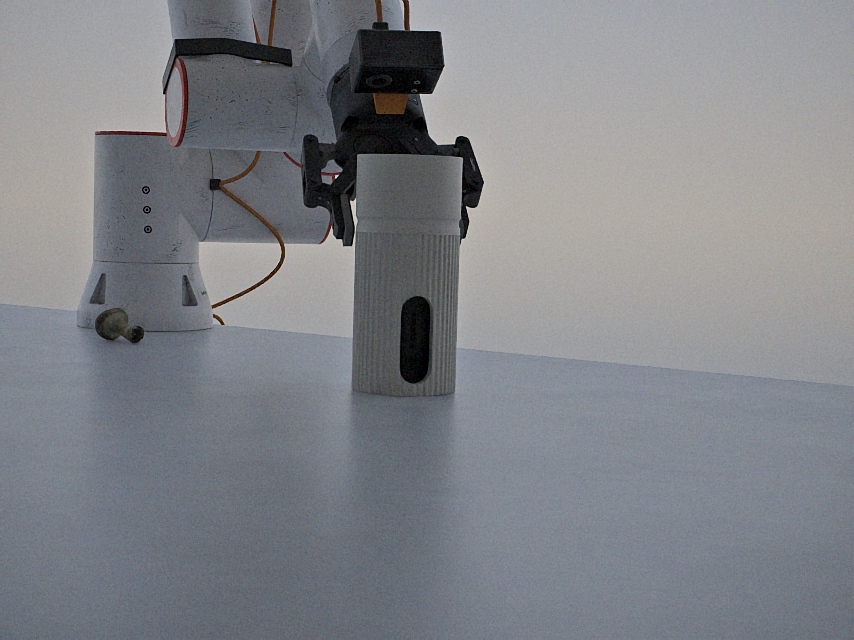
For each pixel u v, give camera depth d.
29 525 0.647
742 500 0.754
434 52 1.177
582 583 0.575
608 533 0.666
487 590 0.560
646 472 0.828
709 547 0.644
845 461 0.886
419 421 1.001
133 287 1.633
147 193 1.633
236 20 1.381
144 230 1.635
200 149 1.671
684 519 0.702
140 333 1.477
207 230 1.681
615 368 1.385
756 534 0.673
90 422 0.952
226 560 0.595
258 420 0.983
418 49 1.175
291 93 1.360
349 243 1.169
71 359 1.322
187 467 0.801
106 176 1.644
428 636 0.497
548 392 1.184
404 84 1.194
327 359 1.388
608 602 0.548
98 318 1.493
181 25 1.382
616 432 0.977
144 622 0.504
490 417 1.030
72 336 1.544
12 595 0.533
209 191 1.657
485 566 0.598
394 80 1.187
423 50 1.175
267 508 0.699
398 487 0.761
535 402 1.119
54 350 1.396
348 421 0.991
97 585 0.550
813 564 0.618
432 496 0.740
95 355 1.362
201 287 1.684
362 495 0.737
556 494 0.755
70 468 0.787
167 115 1.386
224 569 0.580
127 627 0.497
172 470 0.790
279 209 1.691
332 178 1.711
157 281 1.639
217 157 1.670
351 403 1.082
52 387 1.122
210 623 0.505
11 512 0.673
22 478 0.755
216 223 1.675
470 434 0.949
